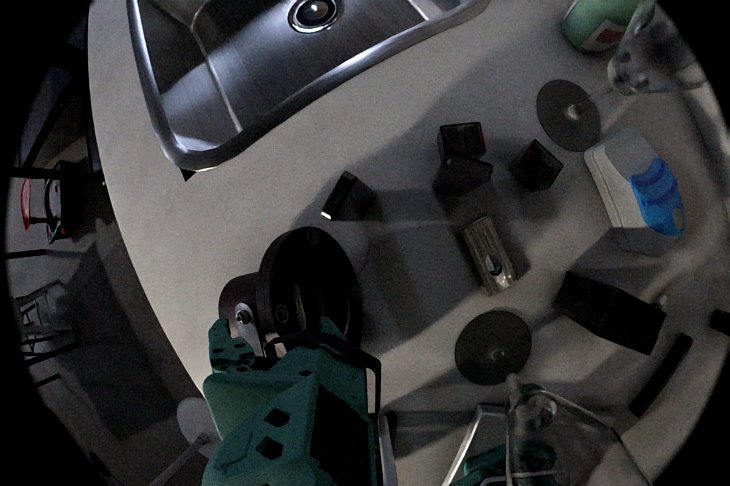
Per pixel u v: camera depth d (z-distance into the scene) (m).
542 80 0.241
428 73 0.252
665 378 0.216
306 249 0.212
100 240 1.327
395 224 0.261
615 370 0.245
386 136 0.258
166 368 1.313
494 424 0.243
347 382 0.125
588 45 0.214
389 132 0.258
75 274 1.373
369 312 0.266
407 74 0.253
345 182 0.161
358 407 0.114
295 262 0.199
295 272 0.197
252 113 0.445
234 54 0.444
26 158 0.610
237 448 0.086
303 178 0.266
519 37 0.240
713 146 0.204
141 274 0.290
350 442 0.089
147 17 0.304
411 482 0.271
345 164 0.262
